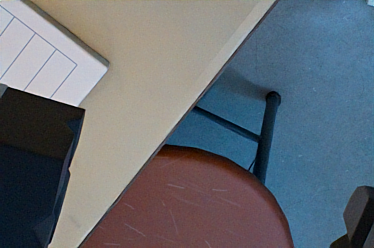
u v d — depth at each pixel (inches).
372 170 58.00
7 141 3.18
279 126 56.81
